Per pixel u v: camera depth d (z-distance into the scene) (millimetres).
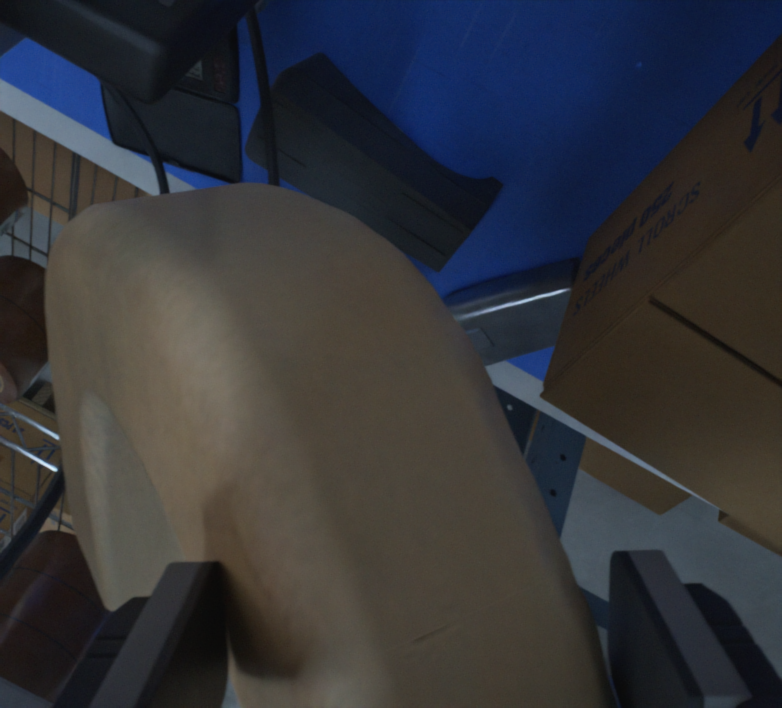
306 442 116
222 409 121
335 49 552
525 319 618
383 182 530
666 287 406
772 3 444
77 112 669
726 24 459
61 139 699
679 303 410
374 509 114
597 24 483
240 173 655
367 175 530
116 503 250
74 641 844
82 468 243
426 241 551
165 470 147
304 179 550
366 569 110
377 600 108
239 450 118
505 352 648
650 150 525
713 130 467
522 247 611
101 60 231
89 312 175
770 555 2143
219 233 147
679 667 97
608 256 518
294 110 515
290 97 512
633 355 443
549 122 536
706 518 2127
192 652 113
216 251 140
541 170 562
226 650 133
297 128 522
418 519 115
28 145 1369
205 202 166
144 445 158
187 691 110
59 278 200
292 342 125
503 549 117
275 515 113
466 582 113
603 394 470
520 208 588
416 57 536
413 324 133
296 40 557
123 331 151
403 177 525
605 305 471
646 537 2266
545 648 114
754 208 362
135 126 548
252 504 115
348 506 113
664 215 464
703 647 101
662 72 489
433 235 545
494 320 629
